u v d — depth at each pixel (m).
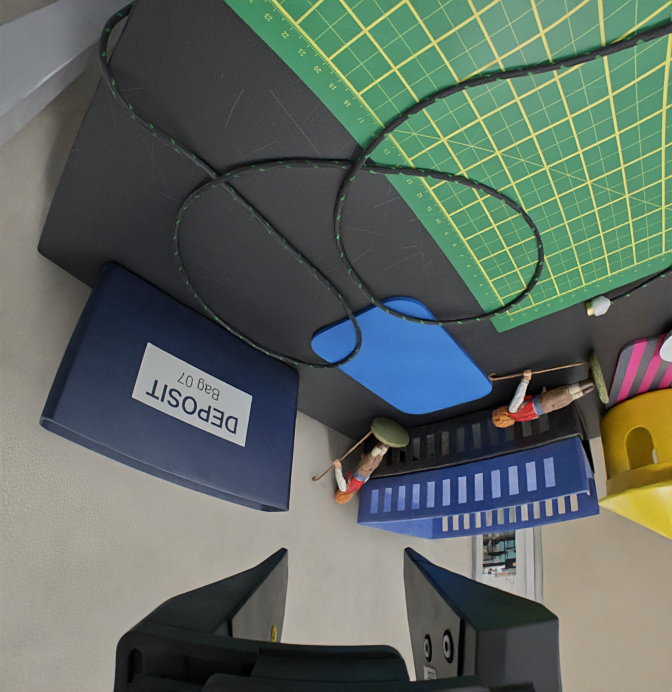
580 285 0.286
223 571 0.397
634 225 0.226
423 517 0.486
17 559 0.243
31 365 0.294
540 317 0.333
